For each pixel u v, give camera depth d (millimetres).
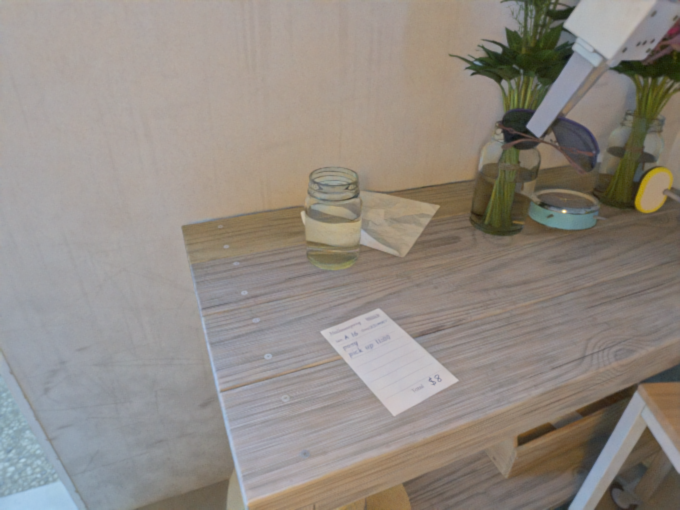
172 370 954
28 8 563
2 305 743
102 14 599
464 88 884
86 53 614
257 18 679
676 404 606
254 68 714
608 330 536
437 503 890
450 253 680
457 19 805
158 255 811
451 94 880
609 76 1018
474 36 835
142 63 649
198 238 700
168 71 668
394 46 785
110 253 774
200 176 769
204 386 1012
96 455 991
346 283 608
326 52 745
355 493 469
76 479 1004
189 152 741
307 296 581
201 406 1040
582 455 986
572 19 438
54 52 599
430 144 920
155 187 748
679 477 1231
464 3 794
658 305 580
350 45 755
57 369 845
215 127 737
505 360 490
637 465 1266
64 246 736
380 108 836
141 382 938
